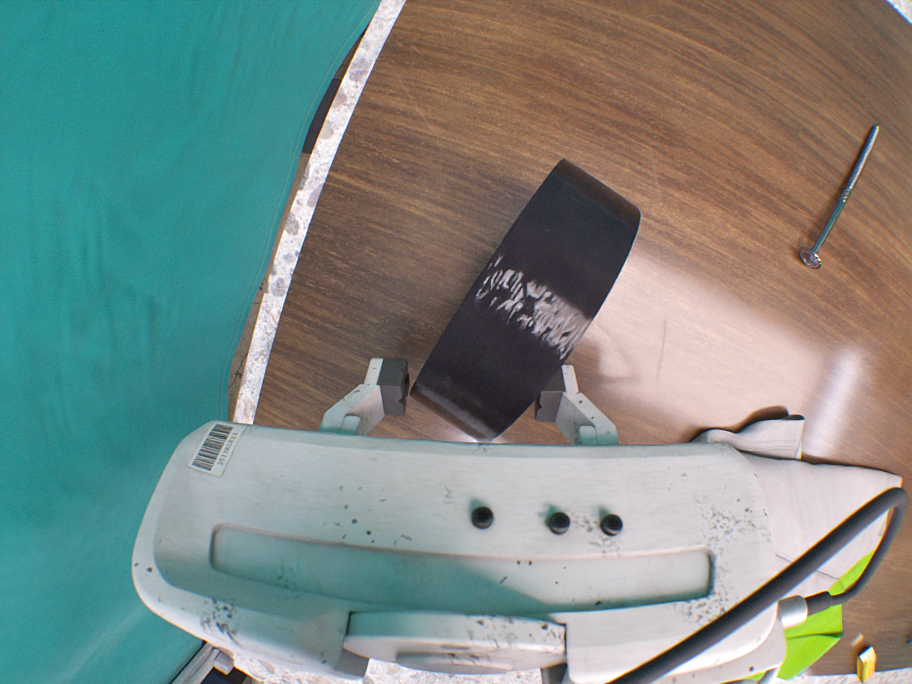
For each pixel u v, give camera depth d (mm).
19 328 111
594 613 87
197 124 165
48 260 115
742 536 97
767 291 230
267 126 221
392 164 259
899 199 193
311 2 189
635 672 52
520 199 250
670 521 105
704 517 104
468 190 254
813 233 217
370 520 110
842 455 232
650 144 231
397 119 254
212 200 201
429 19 239
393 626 79
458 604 94
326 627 84
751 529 98
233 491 115
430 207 259
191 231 195
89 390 164
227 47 158
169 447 242
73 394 153
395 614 81
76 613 162
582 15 222
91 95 102
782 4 187
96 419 174
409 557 104
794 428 222
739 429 247
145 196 154
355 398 156
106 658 200
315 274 278
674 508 107
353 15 228
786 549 216
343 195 267
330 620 86
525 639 76
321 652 79
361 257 271
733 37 204
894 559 228
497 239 256
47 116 88
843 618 246
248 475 120
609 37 222
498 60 237
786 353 233
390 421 285
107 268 148
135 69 116
